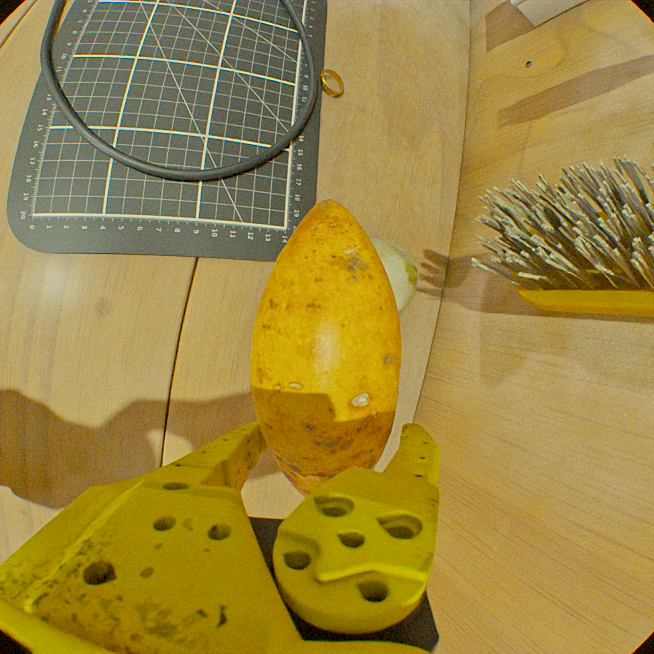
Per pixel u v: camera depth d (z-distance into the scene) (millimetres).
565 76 137
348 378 73
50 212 112
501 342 172
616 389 105
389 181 197
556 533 110
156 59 121
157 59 122
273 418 80
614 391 106
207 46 132
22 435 114
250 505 175
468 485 167
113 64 112
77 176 115
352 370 73
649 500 77
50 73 93
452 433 190
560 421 127
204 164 143
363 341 74
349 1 169
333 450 80
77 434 129
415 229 210
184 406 154
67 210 116
